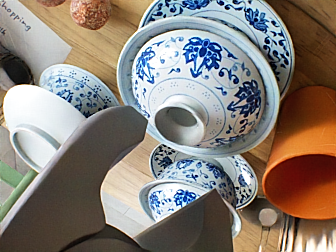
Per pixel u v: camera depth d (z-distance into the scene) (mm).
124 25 233
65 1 236
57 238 71
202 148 184
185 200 234
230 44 142
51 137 217
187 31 146
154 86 157
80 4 200
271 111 157
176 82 149
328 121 169
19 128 218
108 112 125
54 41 271
